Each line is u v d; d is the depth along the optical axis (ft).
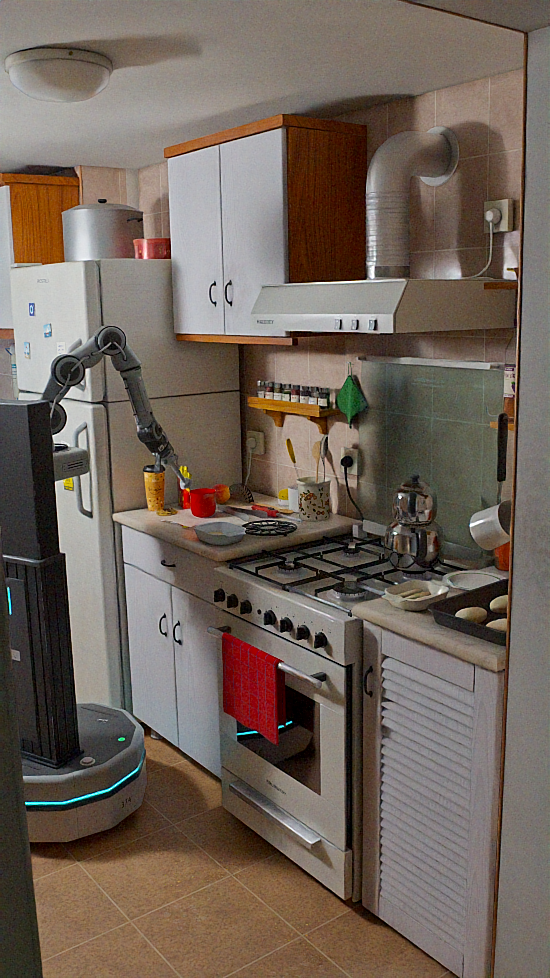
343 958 7.371
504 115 7.794
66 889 8.324
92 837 9.156
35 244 12.333
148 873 8.554
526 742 5.522
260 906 8.050
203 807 9.686
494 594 7.301
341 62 7.318
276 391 10.693
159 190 12.598
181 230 10.269
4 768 3.096
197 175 9.853
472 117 8.076
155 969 7.280
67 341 10.569
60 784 8.751
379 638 7.212
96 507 10.563
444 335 8.724
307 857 8.193
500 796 5.749
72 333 10.427
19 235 12.178
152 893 8.255
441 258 8.615
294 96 8.535
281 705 7.988
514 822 5.689
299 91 8.331
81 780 8.850
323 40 6.676
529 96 4.862
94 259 10.238
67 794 8.797
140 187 13.011
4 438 8.521
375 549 9.462
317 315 7.833
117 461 10.615
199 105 8.844
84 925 7.824
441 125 8.378
